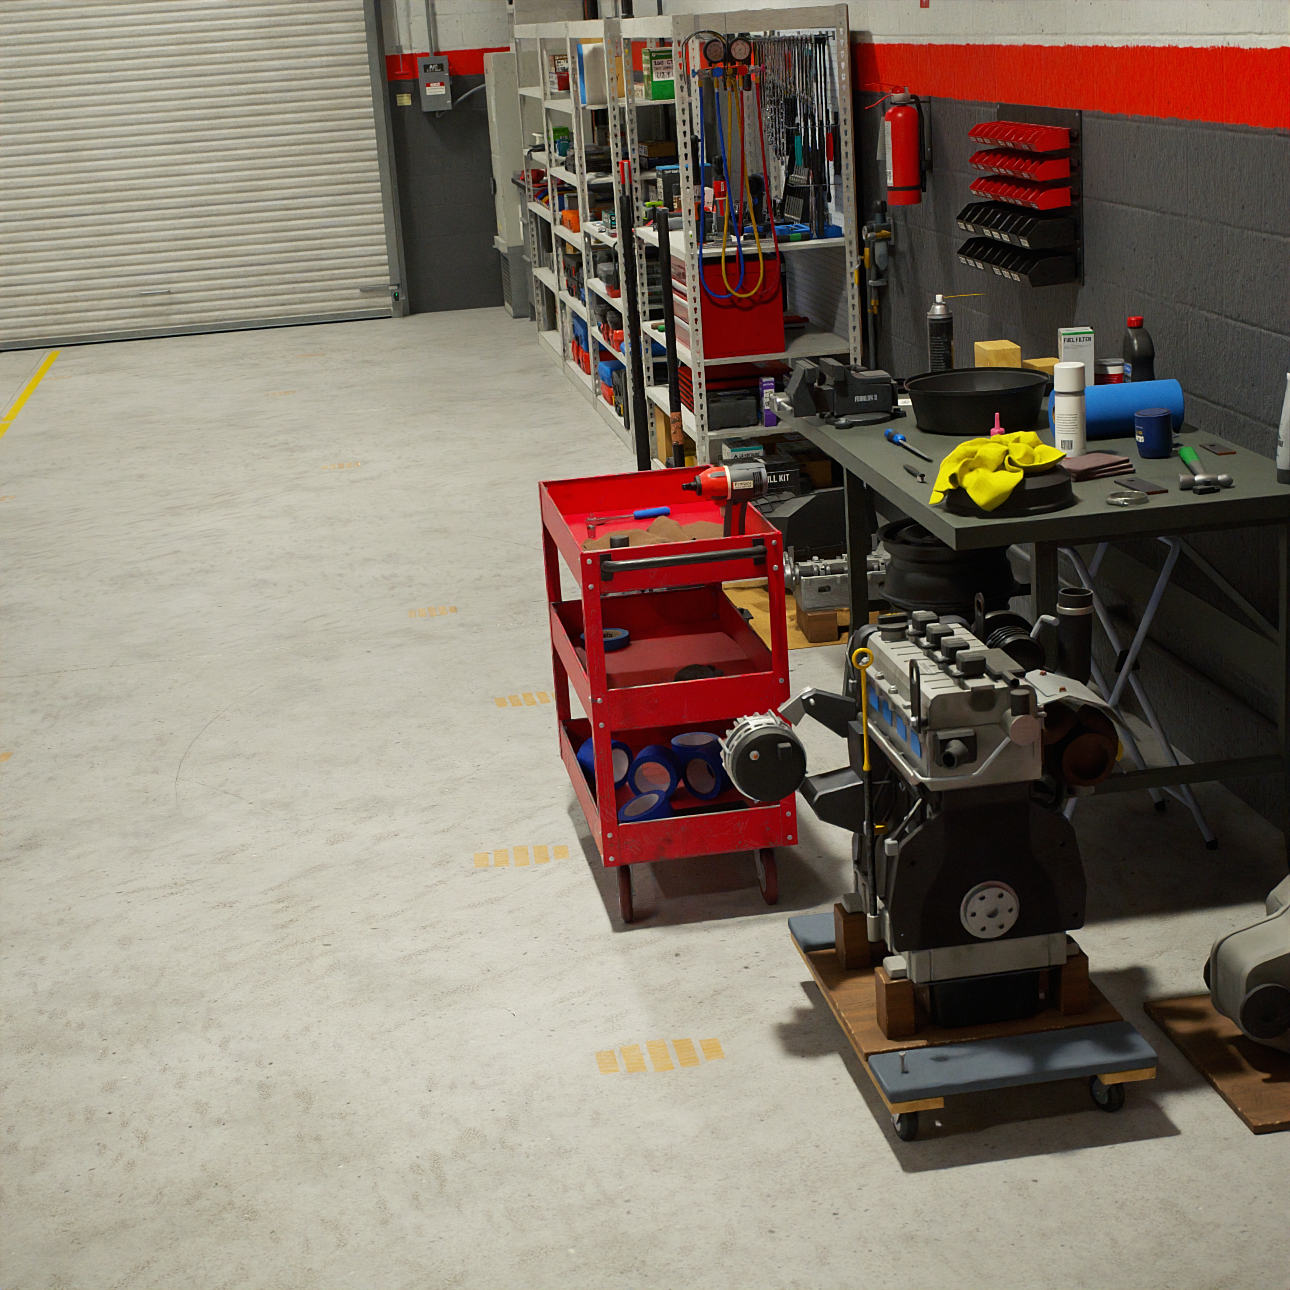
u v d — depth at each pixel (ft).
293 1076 13.615
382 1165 12.473
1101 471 15.171
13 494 32.316
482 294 49.706
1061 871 12.406
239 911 16.255
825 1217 11.624
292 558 27.140
